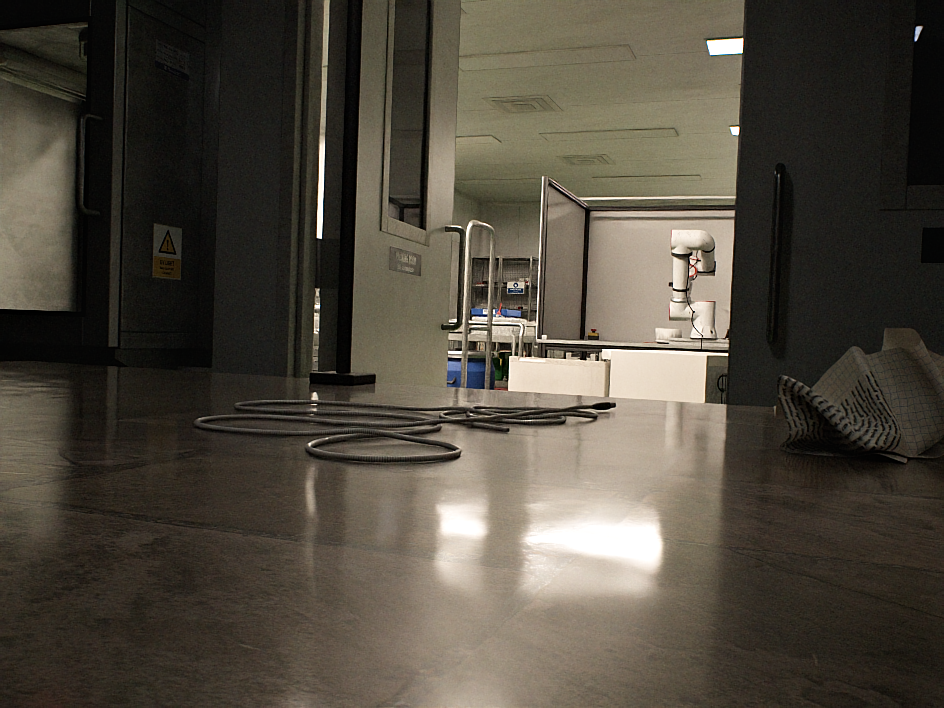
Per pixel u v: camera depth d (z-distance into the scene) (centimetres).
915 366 56.0
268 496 36.8
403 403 83.1
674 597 24.7
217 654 19.2
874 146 154.9
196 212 193.3
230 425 60.8
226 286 193.1
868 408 57.1
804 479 46.6
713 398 349.5
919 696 18.4
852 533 33.8
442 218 270.0
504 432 62.8
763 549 30.7
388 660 19.3
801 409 57.4
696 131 775.9
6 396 75.5
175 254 187.2
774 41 160.0
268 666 18.7
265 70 188.9
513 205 1243.4
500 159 937.4
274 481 40.2
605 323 658.2
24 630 20.3
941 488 45.3
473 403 86.0
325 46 576.3
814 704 17.8
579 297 653.3
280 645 19.9
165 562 26.3
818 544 31.8
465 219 1197.3
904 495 42.8
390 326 229.6
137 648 19.4
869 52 154.9
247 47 190.3
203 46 192.9
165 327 185.4
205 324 194.6
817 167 158.0
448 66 269.0
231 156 192.1
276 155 188.4
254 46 189.7
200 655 19.2
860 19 155.3
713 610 23.7
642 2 479.4
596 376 385.7
